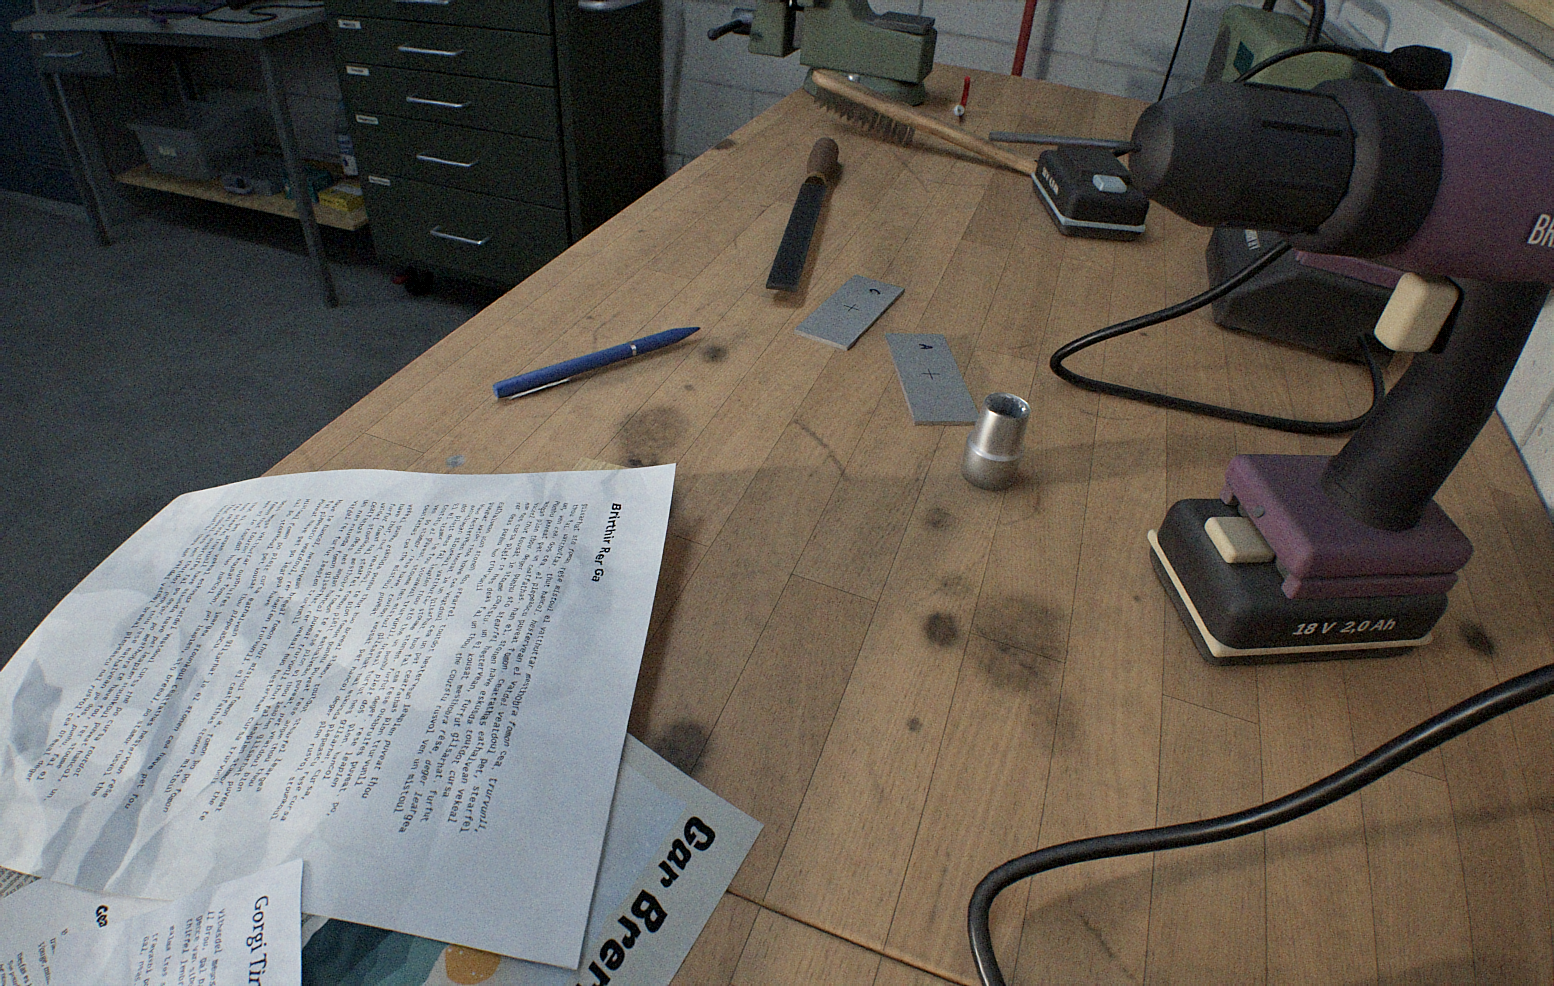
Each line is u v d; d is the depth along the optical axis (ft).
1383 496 1.027
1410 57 1.964
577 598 1.102
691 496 1.375
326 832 0.827
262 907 0.761
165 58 7.189
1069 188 2.245
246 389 6.553
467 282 8.100
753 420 1.549
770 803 0.965
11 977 0.713
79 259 8.300
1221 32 3.163
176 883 0.802
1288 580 1.063
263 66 6.177
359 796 0.862
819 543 1.304
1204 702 1.102
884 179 2.567
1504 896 0.874
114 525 5.282
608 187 6.640
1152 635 1.192
